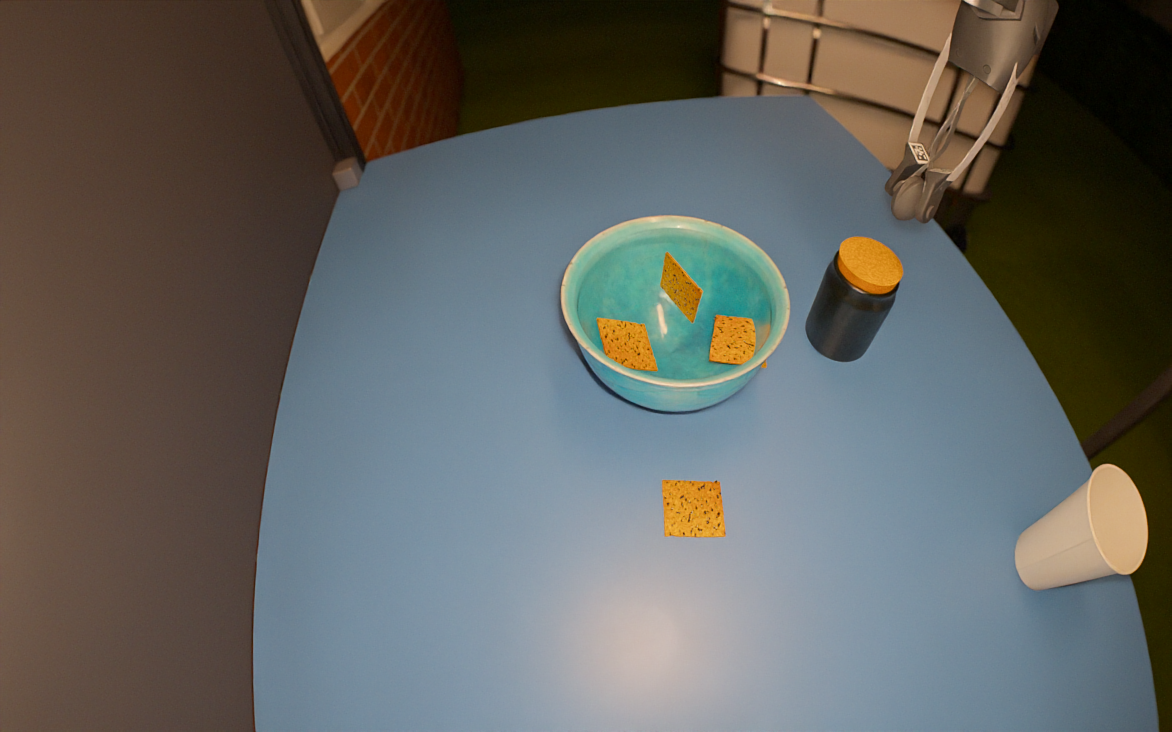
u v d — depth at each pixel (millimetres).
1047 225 1482
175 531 279
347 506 395
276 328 485
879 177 580
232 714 268
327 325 523
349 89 878
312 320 531
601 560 352
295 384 480
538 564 355
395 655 322
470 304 510
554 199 598
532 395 438
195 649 259
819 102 1143
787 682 284
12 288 147
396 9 1254
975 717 232
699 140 652
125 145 244
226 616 308
